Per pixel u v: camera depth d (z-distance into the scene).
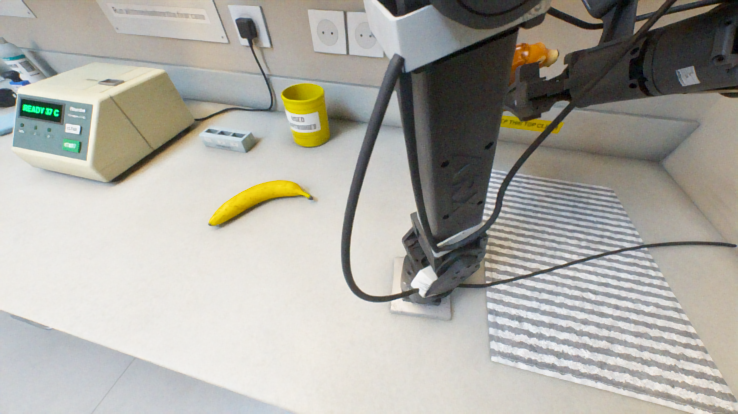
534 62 0.272
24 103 0.492
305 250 0.412
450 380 0.292
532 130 0.591
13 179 0.529
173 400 0.971
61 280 0.376
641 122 0.524
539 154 0.593
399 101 0.158
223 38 0.629
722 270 0.389
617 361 0.303
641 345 0.315
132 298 0.357
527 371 0.299
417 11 0.082
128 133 0.521
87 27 0.710
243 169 0.553
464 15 0.078
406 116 0.108
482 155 0.156
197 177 0.535
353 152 0.597
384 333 0.327
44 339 1.116
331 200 0.489
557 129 0.575
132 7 0.629
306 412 0.273
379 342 0.319
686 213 0.468
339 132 0.657
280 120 0.699
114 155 0.504
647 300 0.353
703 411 0.271
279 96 0.696
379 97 0.095
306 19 0.556
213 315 0.342
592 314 0.340
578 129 0.564
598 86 0.241
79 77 0.536
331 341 0.320
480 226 0.228
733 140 0.446
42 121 0.486
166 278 0.378
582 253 0.405
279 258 0.402
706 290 0.367
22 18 0.743
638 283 0.370
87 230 0.439
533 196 0.493
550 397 0.282
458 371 0.298
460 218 0.205
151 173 0.543
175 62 0.721
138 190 0.507
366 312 0.345
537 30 0.472
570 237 0.426
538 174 0.543
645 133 0.537
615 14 0.226
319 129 0.584
